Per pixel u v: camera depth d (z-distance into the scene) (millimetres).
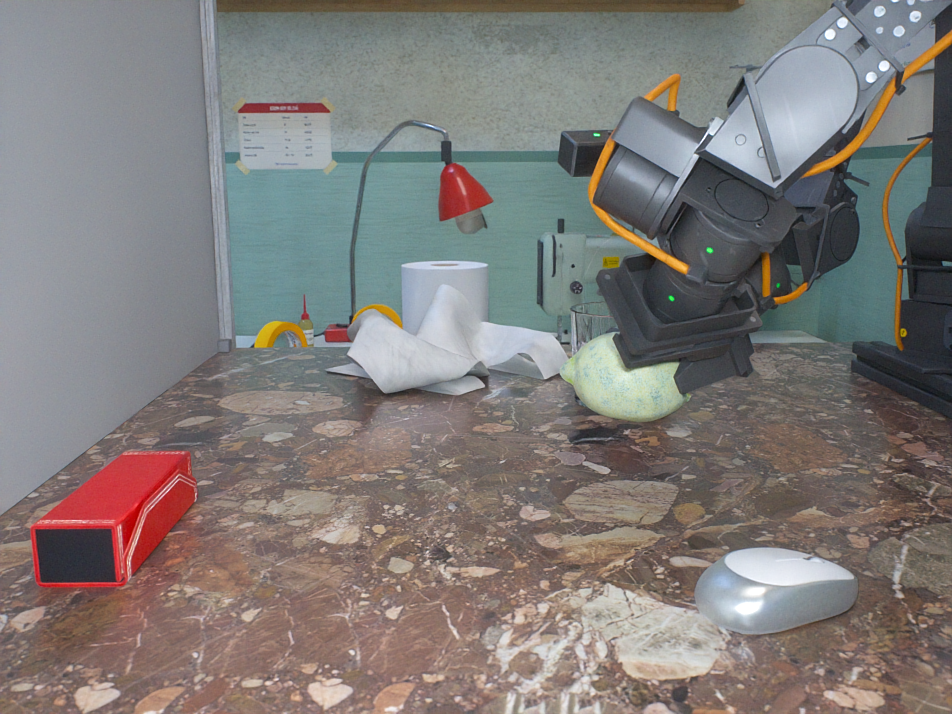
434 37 2060
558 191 2137
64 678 486
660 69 2089
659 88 654
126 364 1000
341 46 2059
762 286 767
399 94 2083
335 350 1397
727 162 543
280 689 475
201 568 622
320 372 1241
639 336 629
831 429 952
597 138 667
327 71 2068
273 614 556
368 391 1130
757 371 1234
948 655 505
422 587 591
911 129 1763
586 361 727
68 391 849
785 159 533
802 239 781
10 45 743
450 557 638
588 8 2049
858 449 883
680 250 592
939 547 651
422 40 2061
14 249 746
